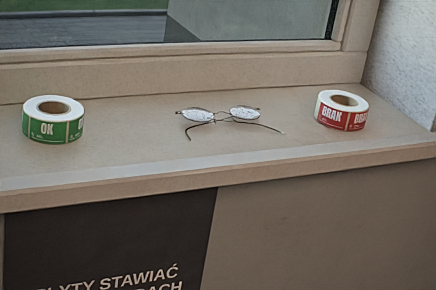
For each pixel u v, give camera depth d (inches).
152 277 41.18
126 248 39.34
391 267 51.57
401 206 48.89
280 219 43.95
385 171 46.46
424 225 51.15
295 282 47.30
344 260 48.63
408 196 48.76
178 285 42.40
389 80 49.88
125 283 40.45
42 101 38.73
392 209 48.57
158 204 38.99
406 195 48.60
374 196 47.07
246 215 42.48
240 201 41.76
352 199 46.18
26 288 37.44
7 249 35.82
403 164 47.00
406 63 48.29
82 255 38.18
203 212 40.72
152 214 39.11
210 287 43.84
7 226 35.23
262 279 45.67
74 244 37.61
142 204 38.50
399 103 49.24
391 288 52.79
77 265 38.32
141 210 38.65
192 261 42.04
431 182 49.28
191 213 40.35
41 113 37.53
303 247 46.08
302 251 46.21
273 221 43.75
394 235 49.99
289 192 43.26
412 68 47.85
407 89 48.45
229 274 44.08
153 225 39.49
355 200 46.36
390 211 48.56
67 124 37.38
